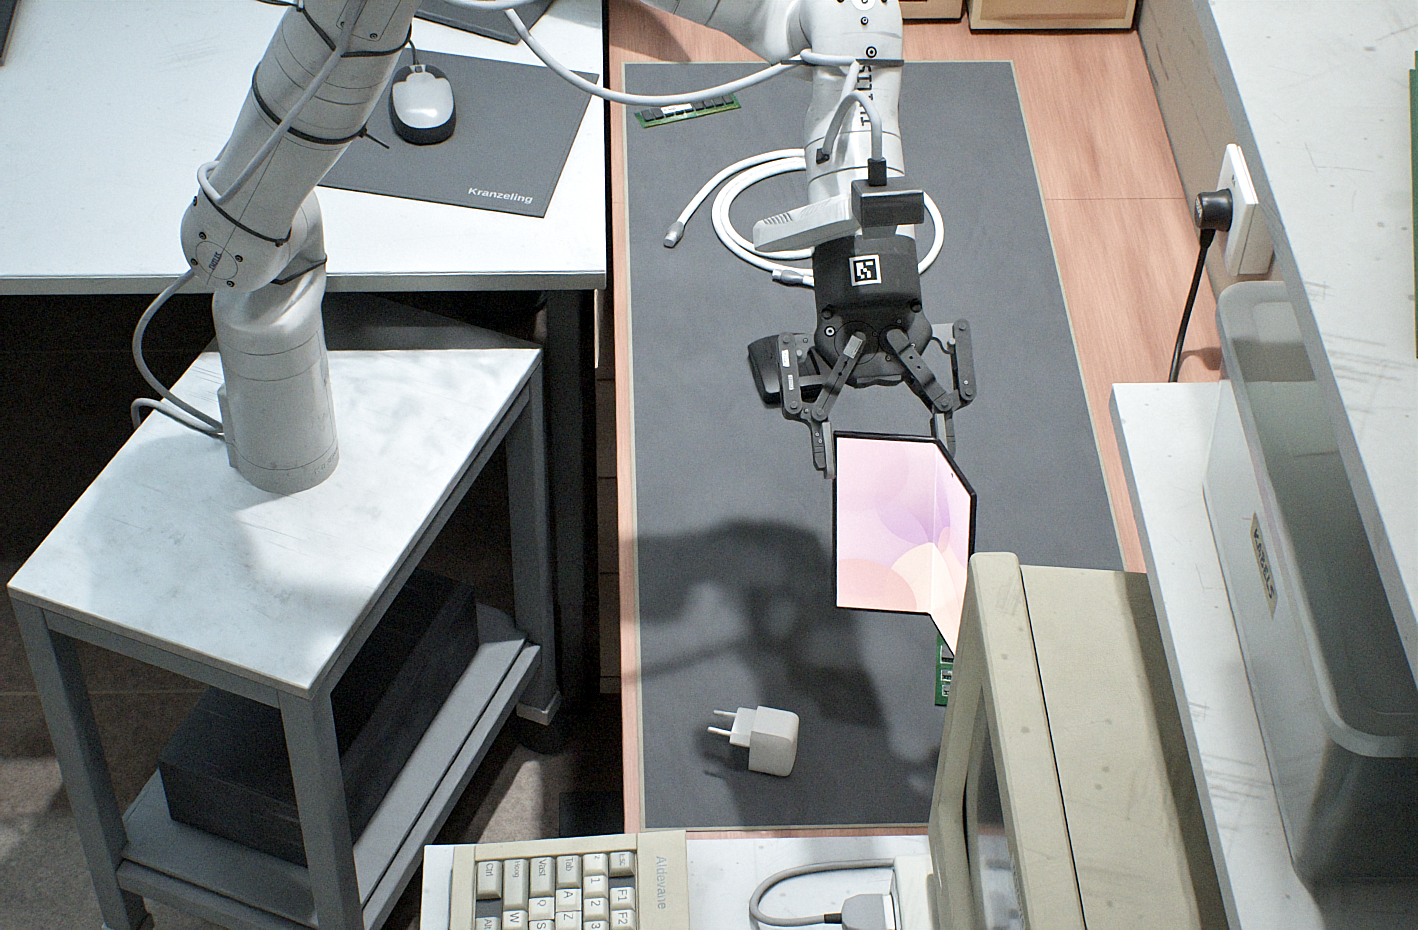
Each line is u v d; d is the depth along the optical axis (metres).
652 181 2.313
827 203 1.587
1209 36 1.152
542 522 2.418
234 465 2.132
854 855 1.709
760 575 1.947
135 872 2.323
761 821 1.770
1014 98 2.423
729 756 1.813
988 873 1.409
